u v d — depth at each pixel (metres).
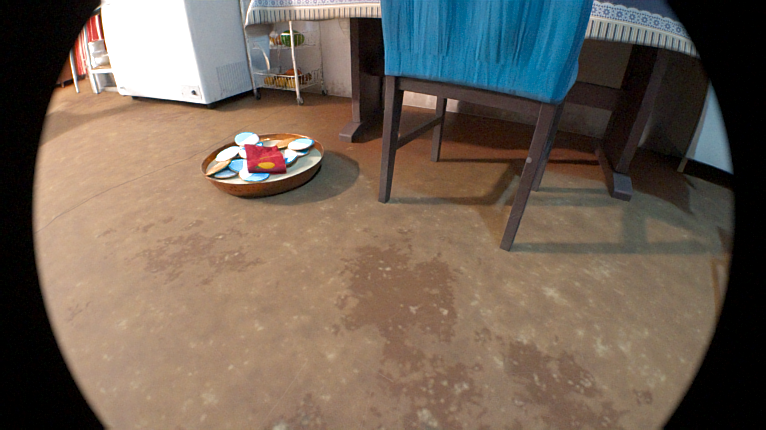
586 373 0.542
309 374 0.544
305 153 1.199
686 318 0.629
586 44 1.433
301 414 0.485
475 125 1.705
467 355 0.582
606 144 1.337
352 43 1.317
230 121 1.703
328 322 0.639
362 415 0.488
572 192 1.112
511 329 0.630
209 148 1.384
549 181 1.178
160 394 0.489
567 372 0.546
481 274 0.762
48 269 0.706
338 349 0.588
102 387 0.477
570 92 1.201
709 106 1.057
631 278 0.747
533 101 0.664
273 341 0.597
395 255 0.813
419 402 0.508
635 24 0.702
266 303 0.674
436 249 0.836
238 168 1.059
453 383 0.536
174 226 0.894
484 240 0.872
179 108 1.955
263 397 0.505
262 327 0.623
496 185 1.140
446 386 0.531
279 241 0.851
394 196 1.061
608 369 0.545
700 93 1.101
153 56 1.786
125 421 0.436
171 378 0.517
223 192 1.062
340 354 0.580
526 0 0.548
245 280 0.728
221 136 1.509
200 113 1.844
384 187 0.992
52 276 0.687
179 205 0.989
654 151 1.518
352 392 0.520
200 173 1.178
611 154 1.251
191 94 1.810
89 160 1.295
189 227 0.892
